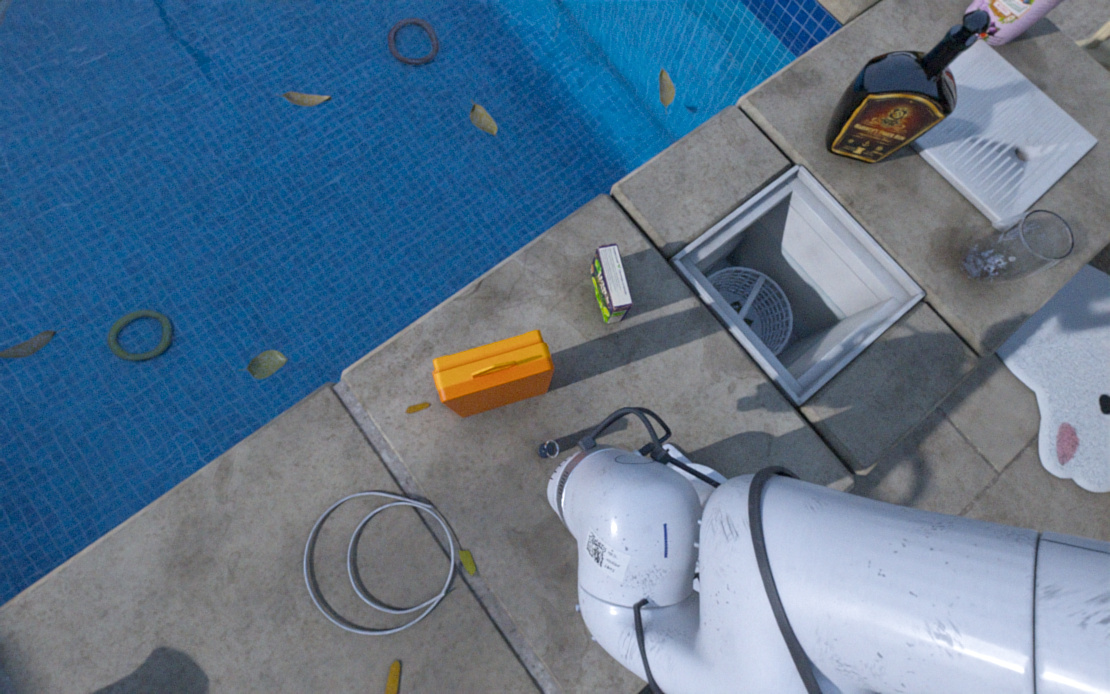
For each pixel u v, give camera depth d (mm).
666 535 280
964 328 703
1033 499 1556
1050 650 153
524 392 573
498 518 604
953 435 1591
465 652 568
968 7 842
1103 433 1598
